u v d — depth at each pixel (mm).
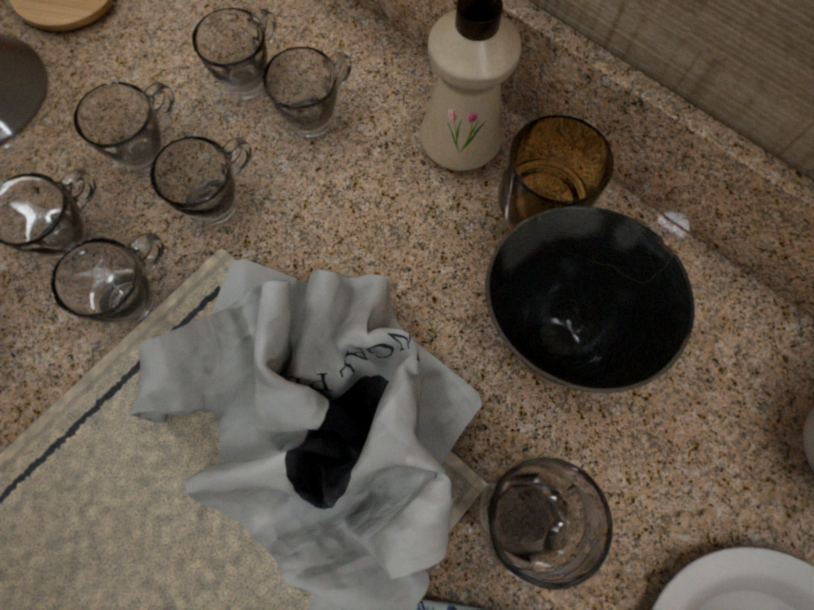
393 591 354
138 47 551
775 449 425
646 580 397
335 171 505
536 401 438
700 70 384
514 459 424
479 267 474
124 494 413
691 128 400
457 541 406
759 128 386
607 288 420
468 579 398
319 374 393
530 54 454
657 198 478
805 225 395
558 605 392
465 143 461
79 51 549
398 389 351
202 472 369
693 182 436
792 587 384
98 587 394
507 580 397
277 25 559
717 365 446
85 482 416
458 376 419
